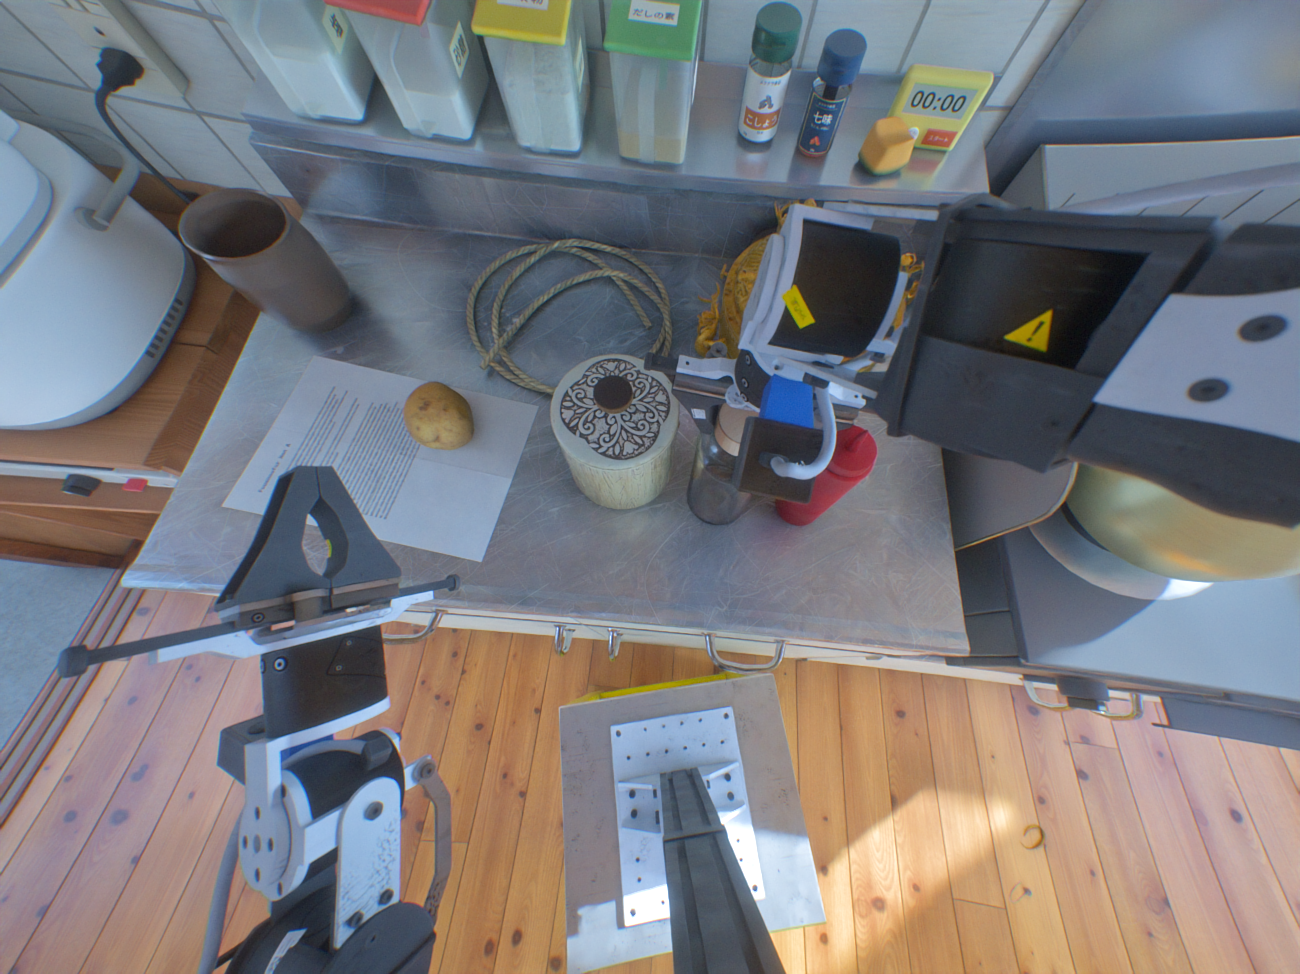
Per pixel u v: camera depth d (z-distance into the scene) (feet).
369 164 2.165
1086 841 3.903
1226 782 4.084
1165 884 3.848
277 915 0.974
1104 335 0.505
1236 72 1.741
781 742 2.646
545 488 1.978
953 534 2.077
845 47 1.481
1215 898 3.842
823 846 3.812
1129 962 3.695
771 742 2.645
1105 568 1.906
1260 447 0.425
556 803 3.853
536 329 2.246
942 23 1.622
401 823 3.799
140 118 2.212
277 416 2.056
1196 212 2.081
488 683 4.130
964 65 1.714
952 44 1.667
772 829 2.515
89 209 2.029
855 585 1.875
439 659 4.187
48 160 2.054
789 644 2.307
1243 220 2.114
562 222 2.316
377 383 2.121
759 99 1.613
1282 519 0.424
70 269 2.000
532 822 3.810
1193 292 0.446
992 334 0.566
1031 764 4.054
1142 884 3.839
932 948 3.650
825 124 1.622
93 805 3.847
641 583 1.855
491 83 1.810
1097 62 1.702
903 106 1.649
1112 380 0.467
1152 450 0.464
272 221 2.037
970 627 2.095
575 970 2.324
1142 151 1.872
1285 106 1.832
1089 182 1.970
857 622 1.826
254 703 4.060
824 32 1.650
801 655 3.364
